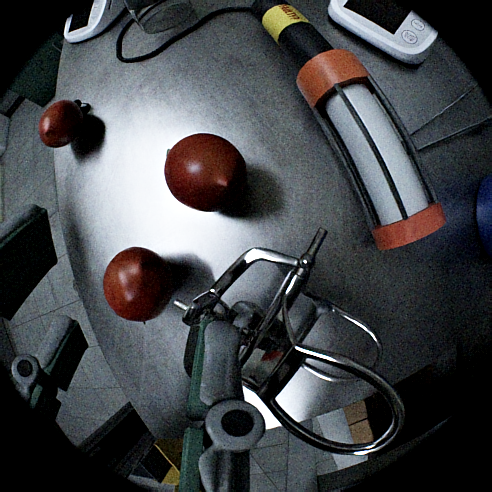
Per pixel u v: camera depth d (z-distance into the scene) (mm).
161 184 216
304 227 194
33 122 1418
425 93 178
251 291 198
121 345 216
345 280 187
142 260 150
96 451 379
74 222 232
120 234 220
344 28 195
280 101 202
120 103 231
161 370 208
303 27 152
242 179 153
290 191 197
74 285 1220
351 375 180
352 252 187
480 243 163
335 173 192
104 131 232
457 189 171
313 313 190
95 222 227
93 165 232
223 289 128
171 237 211
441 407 422
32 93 1160
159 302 158
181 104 218
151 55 226
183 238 210
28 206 51
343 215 190
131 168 222
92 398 1186
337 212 191
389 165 137
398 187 136
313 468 159
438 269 172
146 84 227
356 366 78
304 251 193
